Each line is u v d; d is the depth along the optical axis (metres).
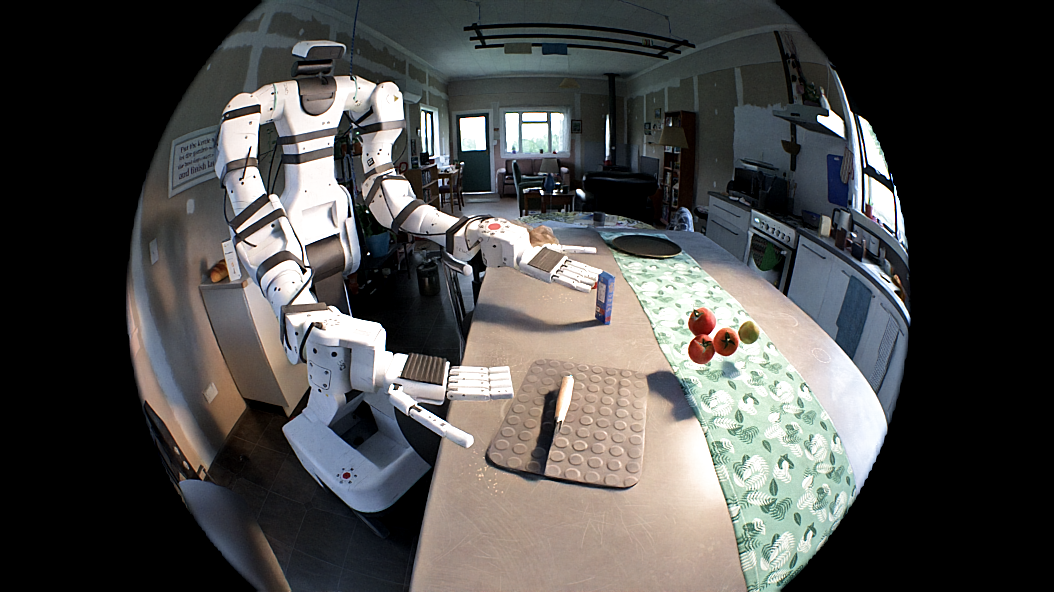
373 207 0.861
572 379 0.555
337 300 0.906
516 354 0.673
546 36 2.744
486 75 6.920
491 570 0.291
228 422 1.418
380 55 3.346
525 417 0.514
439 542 0.322
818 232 1.553
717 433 0.448
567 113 7.265
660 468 0.409
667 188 4.964
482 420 0.515
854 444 0.314
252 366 1.476
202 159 1.134
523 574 0.286
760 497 0.321
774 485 0.330
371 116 0.812
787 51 1.599
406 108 4.595
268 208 0.530
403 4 2.321
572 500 0.379
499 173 7.178
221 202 1.416
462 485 0.403
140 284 0.702
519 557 0.307
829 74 1.089
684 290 0.914
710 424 0.468
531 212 5.290
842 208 1.544
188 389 1.101
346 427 1.330
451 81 7.038
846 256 1.231
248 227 0.503
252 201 0.522
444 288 3.206
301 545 0.920
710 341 0.545
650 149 6.101
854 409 0.392
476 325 0.776
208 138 1.130
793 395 0.487
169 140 0.707
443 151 7.134
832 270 1.397
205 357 1.303
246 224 0.503
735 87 2.839
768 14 1.313
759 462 0.377
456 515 0.360
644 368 0.616
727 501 0.334
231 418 1.457
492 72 6.601
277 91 0.525
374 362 0.426
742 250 2.525
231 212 1.530
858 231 1.396
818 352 0.590
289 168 0.689
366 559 0.951
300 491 1.191
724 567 0.243
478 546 0.321
